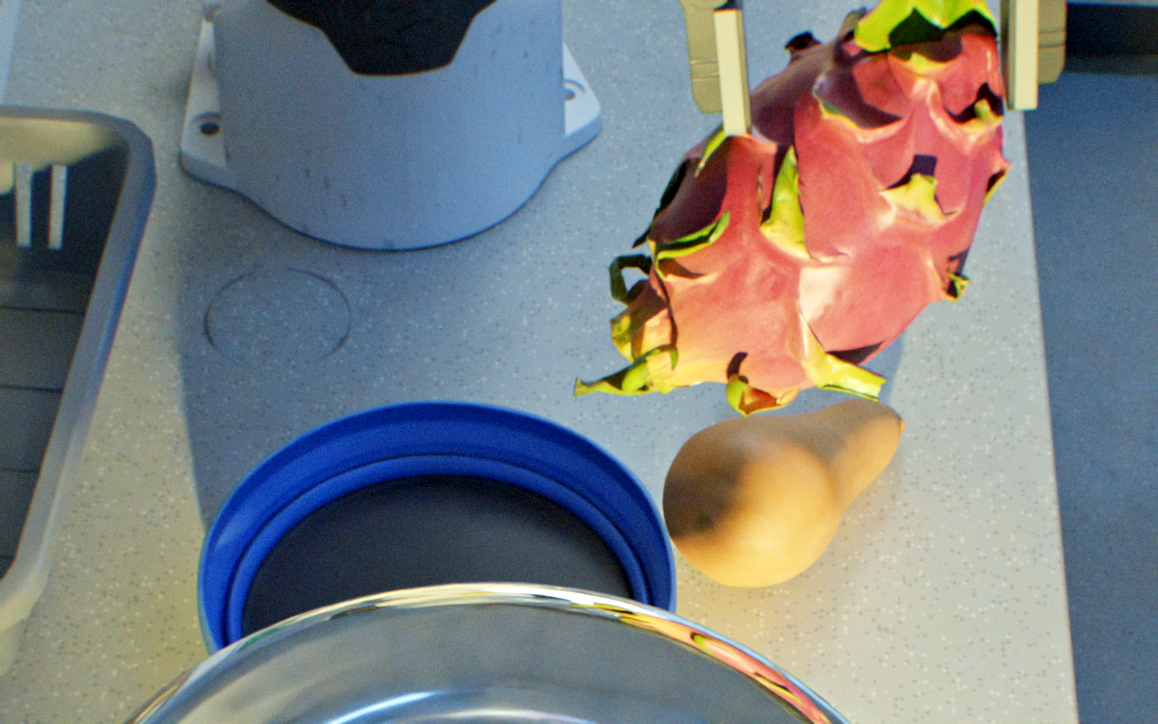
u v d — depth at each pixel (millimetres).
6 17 1200
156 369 1095
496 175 1140
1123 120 2598
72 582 1026
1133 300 2447
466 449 1057
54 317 1109
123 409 1081
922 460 1077
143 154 1064
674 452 1076
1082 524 2279
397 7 1051
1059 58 631
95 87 1200
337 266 1135
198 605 979
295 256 1138
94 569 1030
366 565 1029
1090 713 2156
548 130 1160
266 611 1016
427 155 1114
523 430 1048
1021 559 1047
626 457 1073
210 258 1136
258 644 681
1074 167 2554
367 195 1124
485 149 1128
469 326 1116
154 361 1098
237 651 680
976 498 1066
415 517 1046
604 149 1185
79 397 983
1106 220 2511
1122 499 2298
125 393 1087
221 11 1102
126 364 1096
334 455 1045
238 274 1130
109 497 1052
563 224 1155
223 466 1064
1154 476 2315
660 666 684
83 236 1109
